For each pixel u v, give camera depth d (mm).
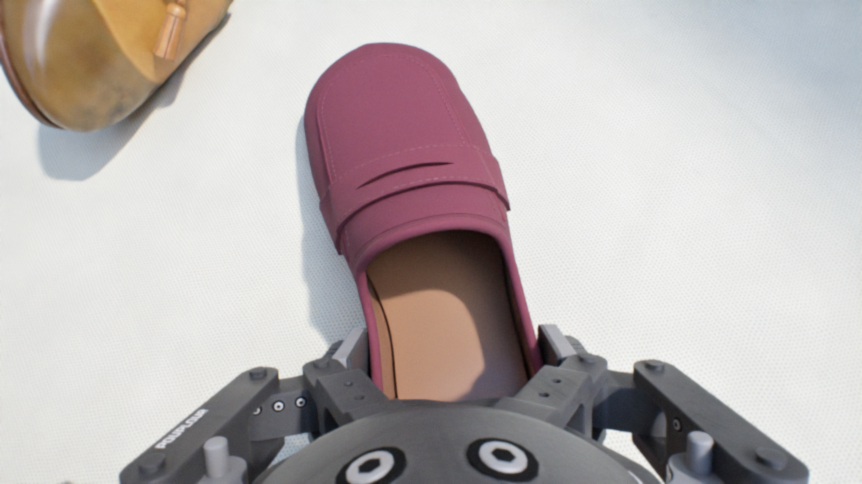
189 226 262
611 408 139
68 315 253
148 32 256
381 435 60
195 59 302
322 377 128
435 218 160
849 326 207
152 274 255
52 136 295
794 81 248
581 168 246
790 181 231
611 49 268
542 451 57
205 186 270
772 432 197
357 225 181
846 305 210
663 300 220
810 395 200
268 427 142
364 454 56
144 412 231
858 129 236
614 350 215
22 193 283
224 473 107
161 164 278
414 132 207
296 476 59
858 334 205
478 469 51
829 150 234
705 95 252
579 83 263
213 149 278
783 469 89
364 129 216
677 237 229
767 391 202
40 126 299
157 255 259
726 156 239
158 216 267
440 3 294
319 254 248
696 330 214
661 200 236
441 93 229
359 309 235
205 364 235
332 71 253
